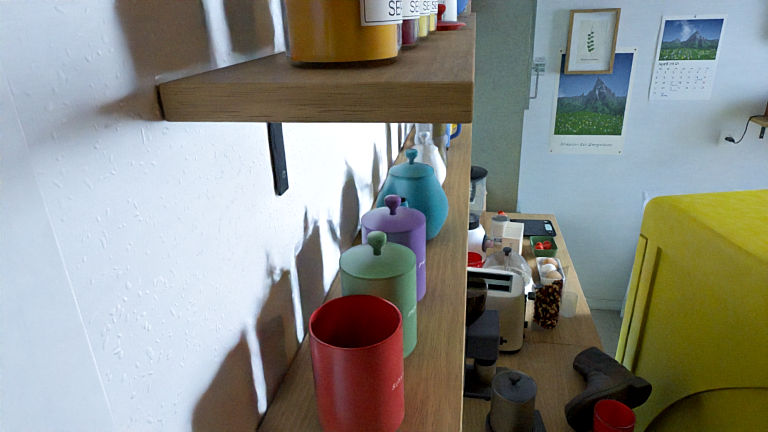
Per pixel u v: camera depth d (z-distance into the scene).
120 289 0.291
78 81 0.255
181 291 0.354
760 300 1.081
